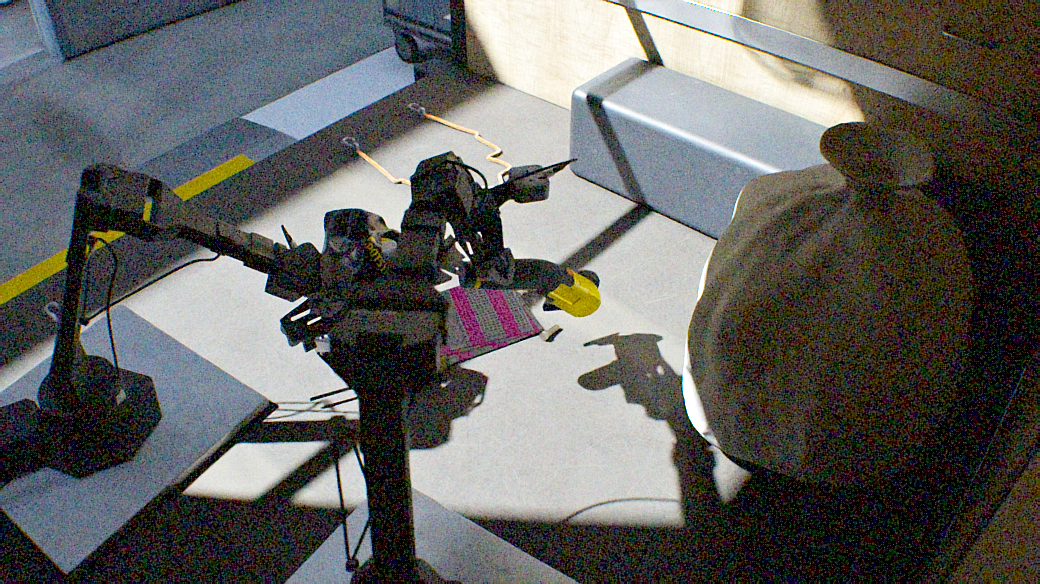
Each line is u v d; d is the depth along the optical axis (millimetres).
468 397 1258
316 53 3362
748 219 1060
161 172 2654
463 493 1126
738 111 1517
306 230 1579
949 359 931
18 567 1017
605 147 1600
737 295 978
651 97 1556
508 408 1241
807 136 1450
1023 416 847
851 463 1000
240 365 1309
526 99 1961
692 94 1566
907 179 936
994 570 460
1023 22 1154
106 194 938
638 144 1539
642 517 1093
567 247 1531
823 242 947
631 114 1519
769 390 982
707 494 1119
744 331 961
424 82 2034
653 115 1503
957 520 984
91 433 1127
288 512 1100
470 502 1114
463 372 1297
